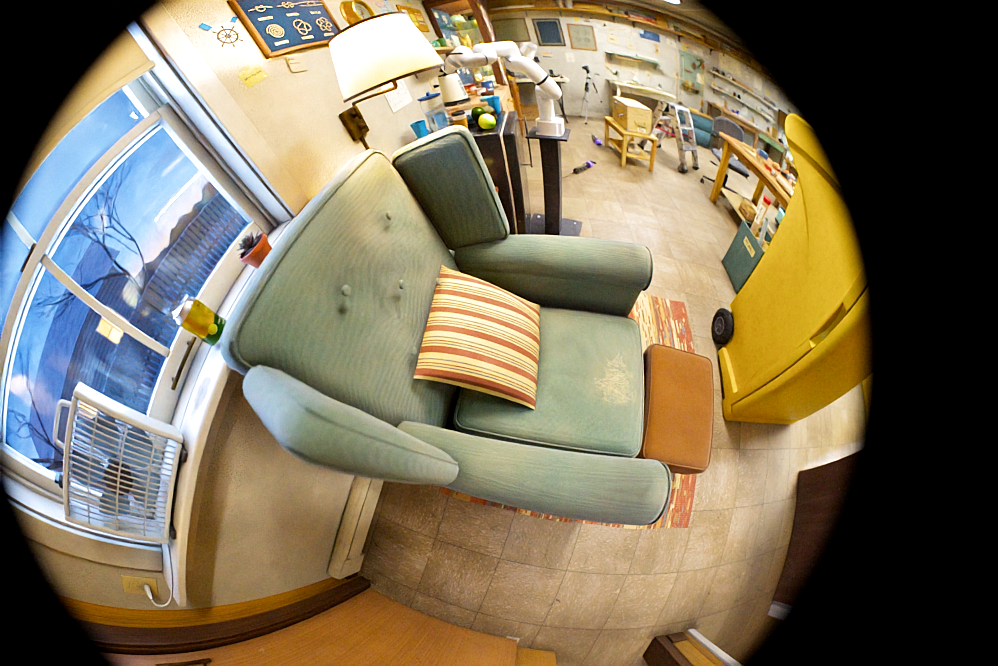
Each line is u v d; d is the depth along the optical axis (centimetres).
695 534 51.5
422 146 50.0
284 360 37.7
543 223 155.7
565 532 80.3
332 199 43.4
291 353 38.5
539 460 46.0
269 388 26.1
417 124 84.8
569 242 65.3
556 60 172.2
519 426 68.6
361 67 28.9
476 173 54.5
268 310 34.8
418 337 68.3
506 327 66.8
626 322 69.0
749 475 45.8
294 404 22.7
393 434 33.5
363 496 96.4
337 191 44.2
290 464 69.9
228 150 36.7
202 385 39.6
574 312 77.7
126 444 21.2
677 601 37.5
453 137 46.5
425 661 44.7
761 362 43.7
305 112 49.5
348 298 47.3
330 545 87.1
